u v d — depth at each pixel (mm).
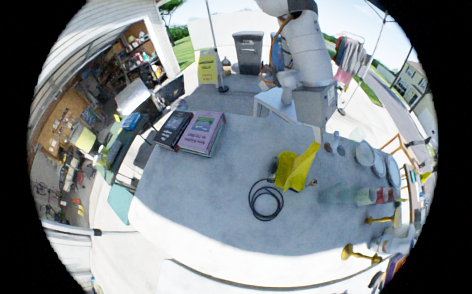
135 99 1137
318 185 372
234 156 483
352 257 152
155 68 2269
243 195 400
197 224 355
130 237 817
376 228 165
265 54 3160
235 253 290
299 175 373
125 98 1079
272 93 864
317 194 355
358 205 265
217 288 205
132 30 1300
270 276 220
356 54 738
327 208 316
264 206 370
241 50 1730
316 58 108
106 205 1032
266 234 316
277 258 259
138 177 1275
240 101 1776
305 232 291
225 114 614
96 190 1178
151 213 378
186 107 1831
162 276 217
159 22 1338
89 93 2710
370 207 240
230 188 418
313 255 231
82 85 2140
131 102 1113
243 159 472
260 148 489
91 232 188
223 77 2304
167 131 524
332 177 374
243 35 1417
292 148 471
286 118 740
